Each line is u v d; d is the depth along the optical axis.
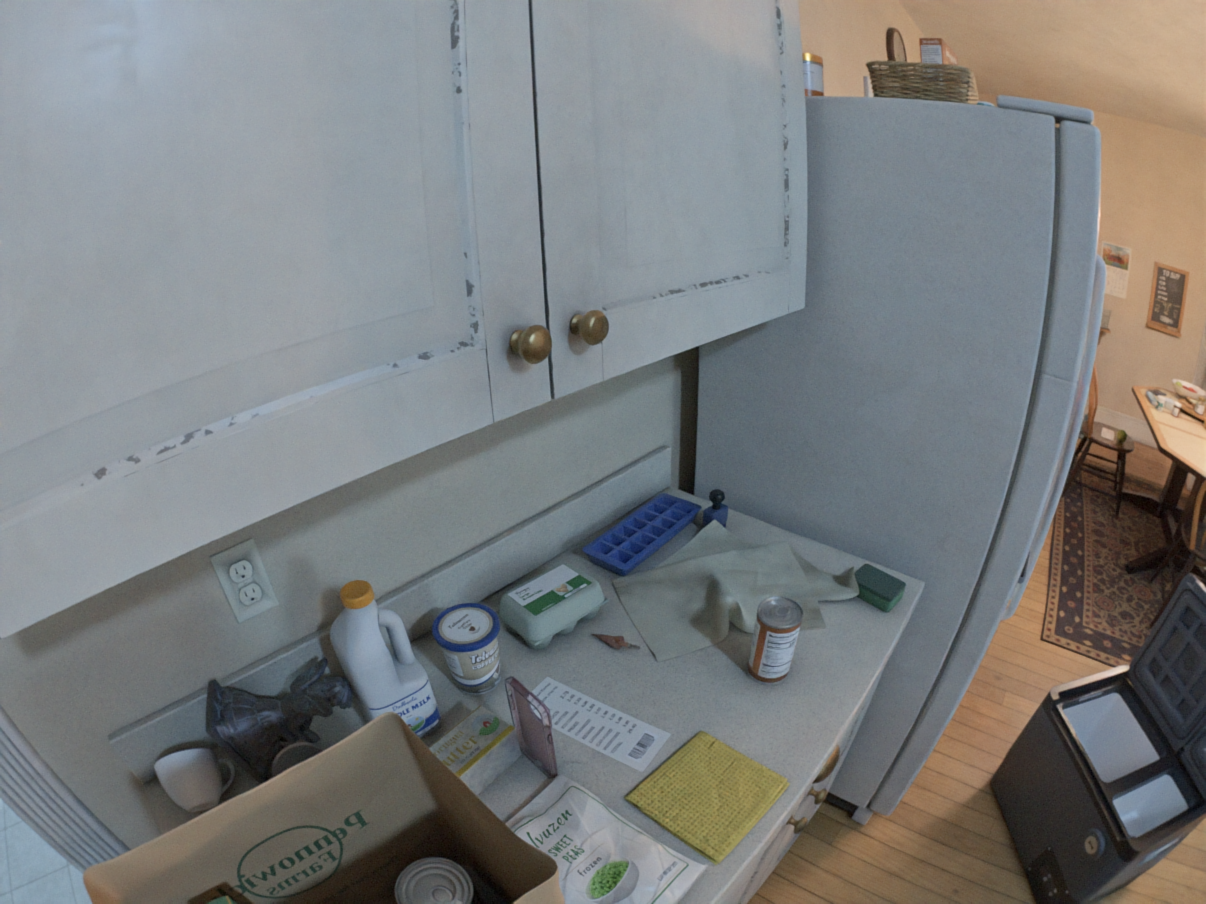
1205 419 1.817
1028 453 0.759
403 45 0.339
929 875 1.065
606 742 0.703
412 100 0.363
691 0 0.535
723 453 1.239
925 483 0.922
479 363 0.484
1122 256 3.000
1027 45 1.987
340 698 0.641
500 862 0.399
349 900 0.416
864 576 0.929
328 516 0.754
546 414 1.017
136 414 0.289
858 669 0.774
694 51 0.565
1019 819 1.067
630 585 1.005
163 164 0.253
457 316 0.462
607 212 0.551
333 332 0.381
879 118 0.747
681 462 1.391
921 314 0.832
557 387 0.560
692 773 0.641
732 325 0.772
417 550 0.887
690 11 0.540
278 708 0.621
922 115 0.694
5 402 0.214
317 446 0.394
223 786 0.578
